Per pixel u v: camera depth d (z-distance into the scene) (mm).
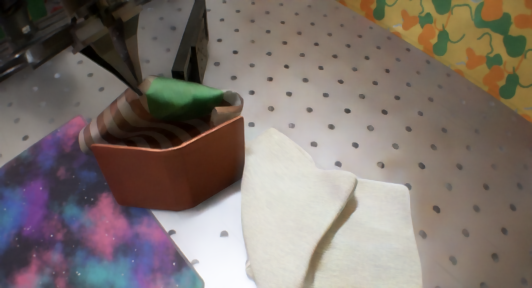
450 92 621
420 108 587
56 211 420
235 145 419
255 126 536
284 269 349
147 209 433
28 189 436
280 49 664
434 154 525
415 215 456
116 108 386
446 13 618
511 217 461
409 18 682
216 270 394
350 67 644
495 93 619
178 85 384
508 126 578
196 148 375
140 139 475
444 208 465
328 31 715
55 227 407
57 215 417
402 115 573
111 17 317
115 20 326
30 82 569
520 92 580
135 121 390
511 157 532
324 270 376
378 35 719
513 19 530
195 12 580
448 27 629
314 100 582
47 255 384
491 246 432
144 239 408
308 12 756
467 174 505
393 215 440
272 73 618
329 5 782
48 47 291
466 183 494
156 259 394
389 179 490
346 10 774
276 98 579
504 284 400
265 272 358
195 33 542
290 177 450
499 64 587
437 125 565
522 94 579
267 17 732
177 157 367
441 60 674
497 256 424
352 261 382
